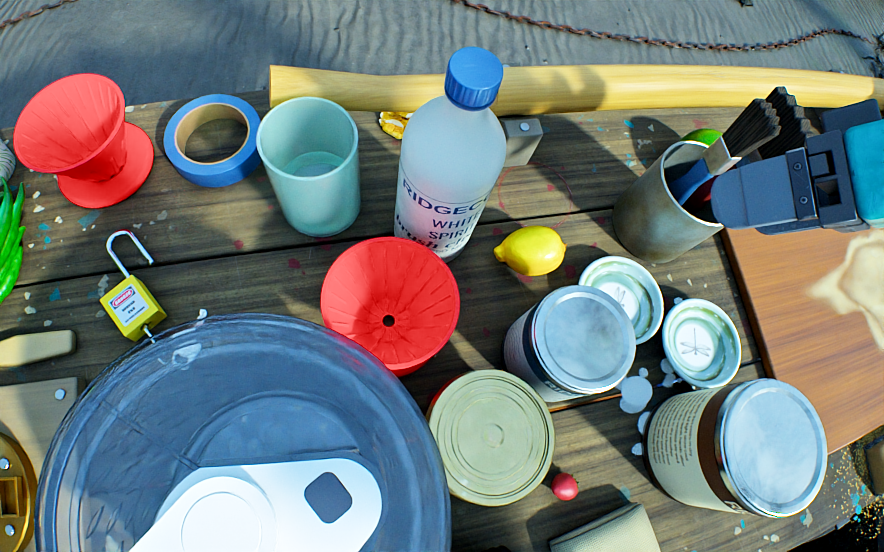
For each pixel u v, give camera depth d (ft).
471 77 0.867
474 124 0.973
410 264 1.341
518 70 1.507
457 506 1.321
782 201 0.831
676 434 1.275
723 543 1.372
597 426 1.452
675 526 1.375
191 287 1.429
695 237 1.449
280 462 0.859
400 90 1.419
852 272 1.753
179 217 1.500
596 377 1.176
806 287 1.690
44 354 1.260
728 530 1.388
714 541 1.371
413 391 1.414
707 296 1.664
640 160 1.831
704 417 1.184
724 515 1.403
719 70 1.659
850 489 1.483
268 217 1.541
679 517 1.385
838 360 1.602
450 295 1.269
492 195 1.684
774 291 1.661
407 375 1.428
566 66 1.550
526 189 1.711
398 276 1.393
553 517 1.343
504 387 1.192
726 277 1.704
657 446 1.353
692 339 1.566
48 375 1.277
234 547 0.753
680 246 1.521
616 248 1.678
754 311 1.623
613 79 1.555
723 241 1.744
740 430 1.099
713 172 1.270
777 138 1.151
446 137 0.996
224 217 1.521
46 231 1.420
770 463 1.080
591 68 1.557
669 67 1.619
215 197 1.540
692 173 1.357
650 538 1.287
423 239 1.350
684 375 1.466
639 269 1.580
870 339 1.657
